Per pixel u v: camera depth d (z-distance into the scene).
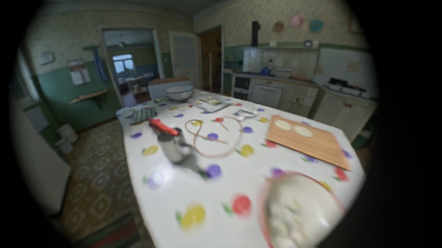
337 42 0.639
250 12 1.397
